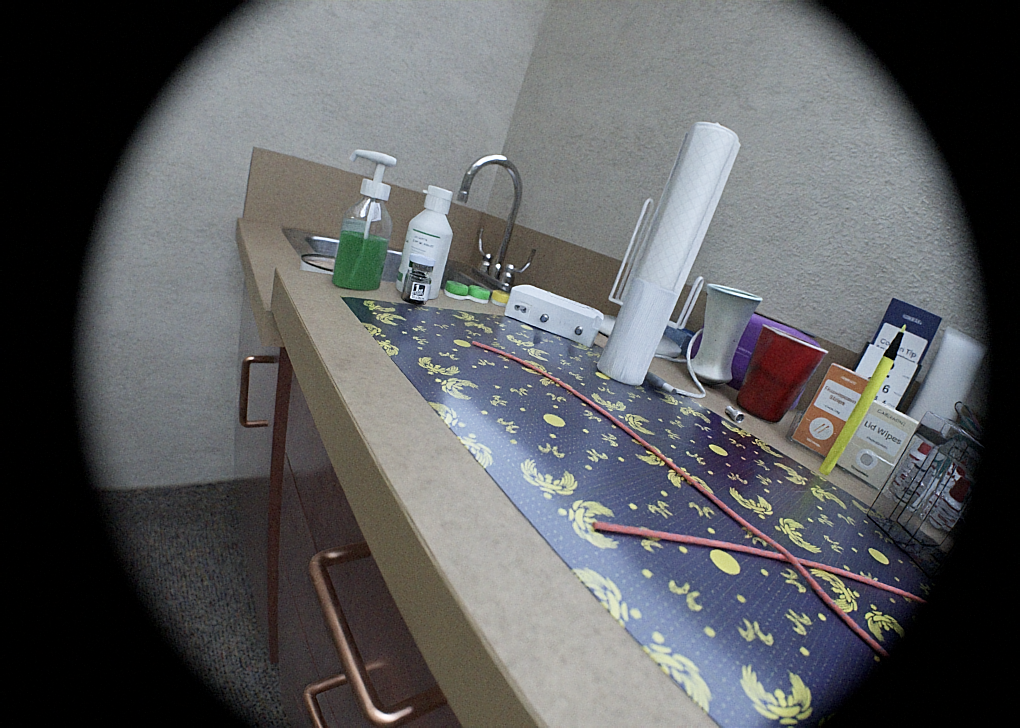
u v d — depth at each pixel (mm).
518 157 1089
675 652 130
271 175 813
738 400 469
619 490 219
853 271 529
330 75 808
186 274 804
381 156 378
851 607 176
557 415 284
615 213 845
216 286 854
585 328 500
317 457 333
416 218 443
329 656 327
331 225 939
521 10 982
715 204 558
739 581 176
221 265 843
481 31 952
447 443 210
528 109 1062
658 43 762
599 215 877
